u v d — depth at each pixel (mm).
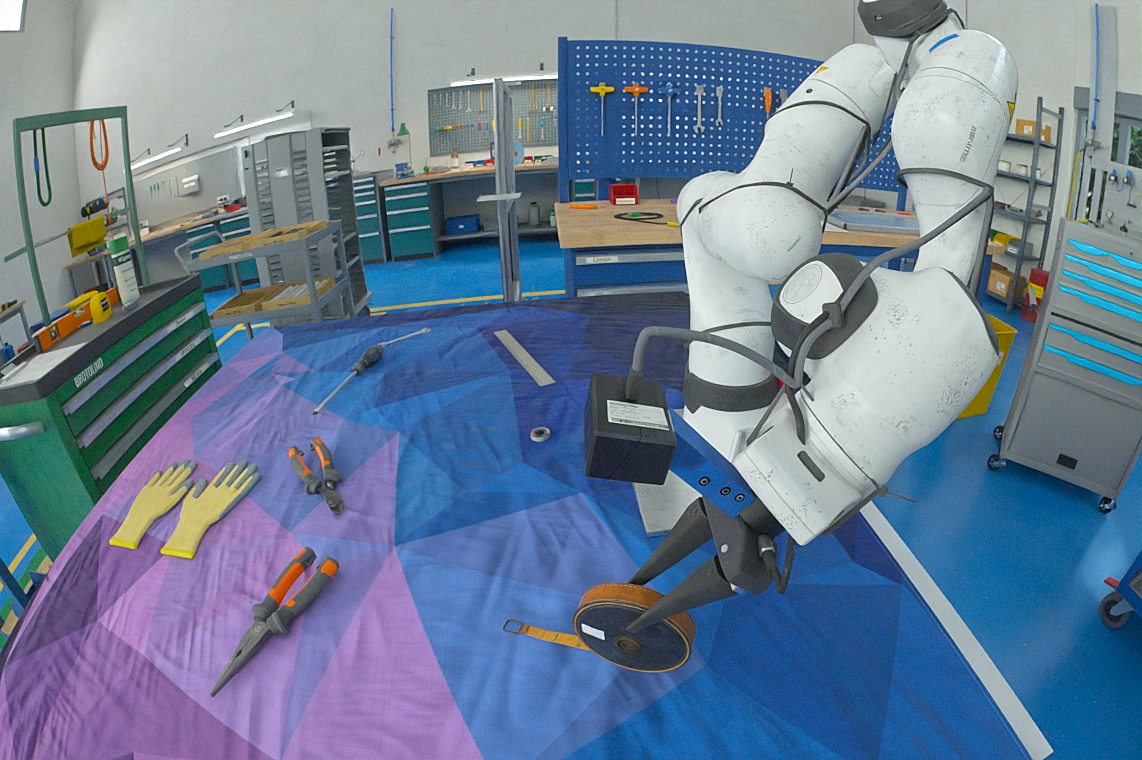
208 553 484
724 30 5187
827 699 393
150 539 474
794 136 509
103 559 408
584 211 1822
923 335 272
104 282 4404
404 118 4926
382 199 4816
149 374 802
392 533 577
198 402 837
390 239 4841
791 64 1925
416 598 490
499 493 663
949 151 354
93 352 602
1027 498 1678
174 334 921
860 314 312
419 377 964
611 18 4900
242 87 4103
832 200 479
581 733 369
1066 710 853
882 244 1636
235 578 460
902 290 301
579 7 4765
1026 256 3694
